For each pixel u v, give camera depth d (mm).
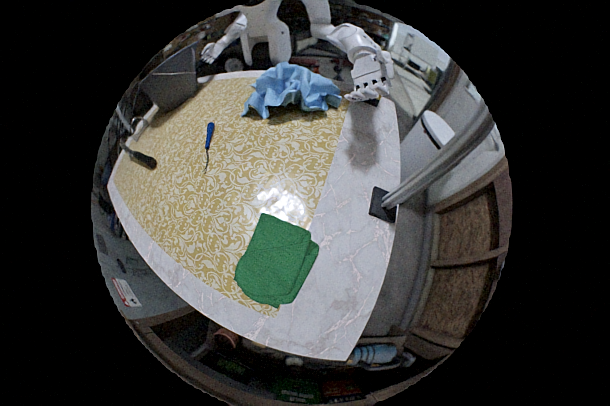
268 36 331
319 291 236
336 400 228
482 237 392
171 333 220
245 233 262
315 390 342
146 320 141
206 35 1260
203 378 91
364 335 767
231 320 210
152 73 133
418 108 1625
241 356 522
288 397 252
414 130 610
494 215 300
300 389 346
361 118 364
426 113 501
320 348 198
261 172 299
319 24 268
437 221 902
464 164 606
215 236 257
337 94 371
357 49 178
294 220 272
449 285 561
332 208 282
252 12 159
